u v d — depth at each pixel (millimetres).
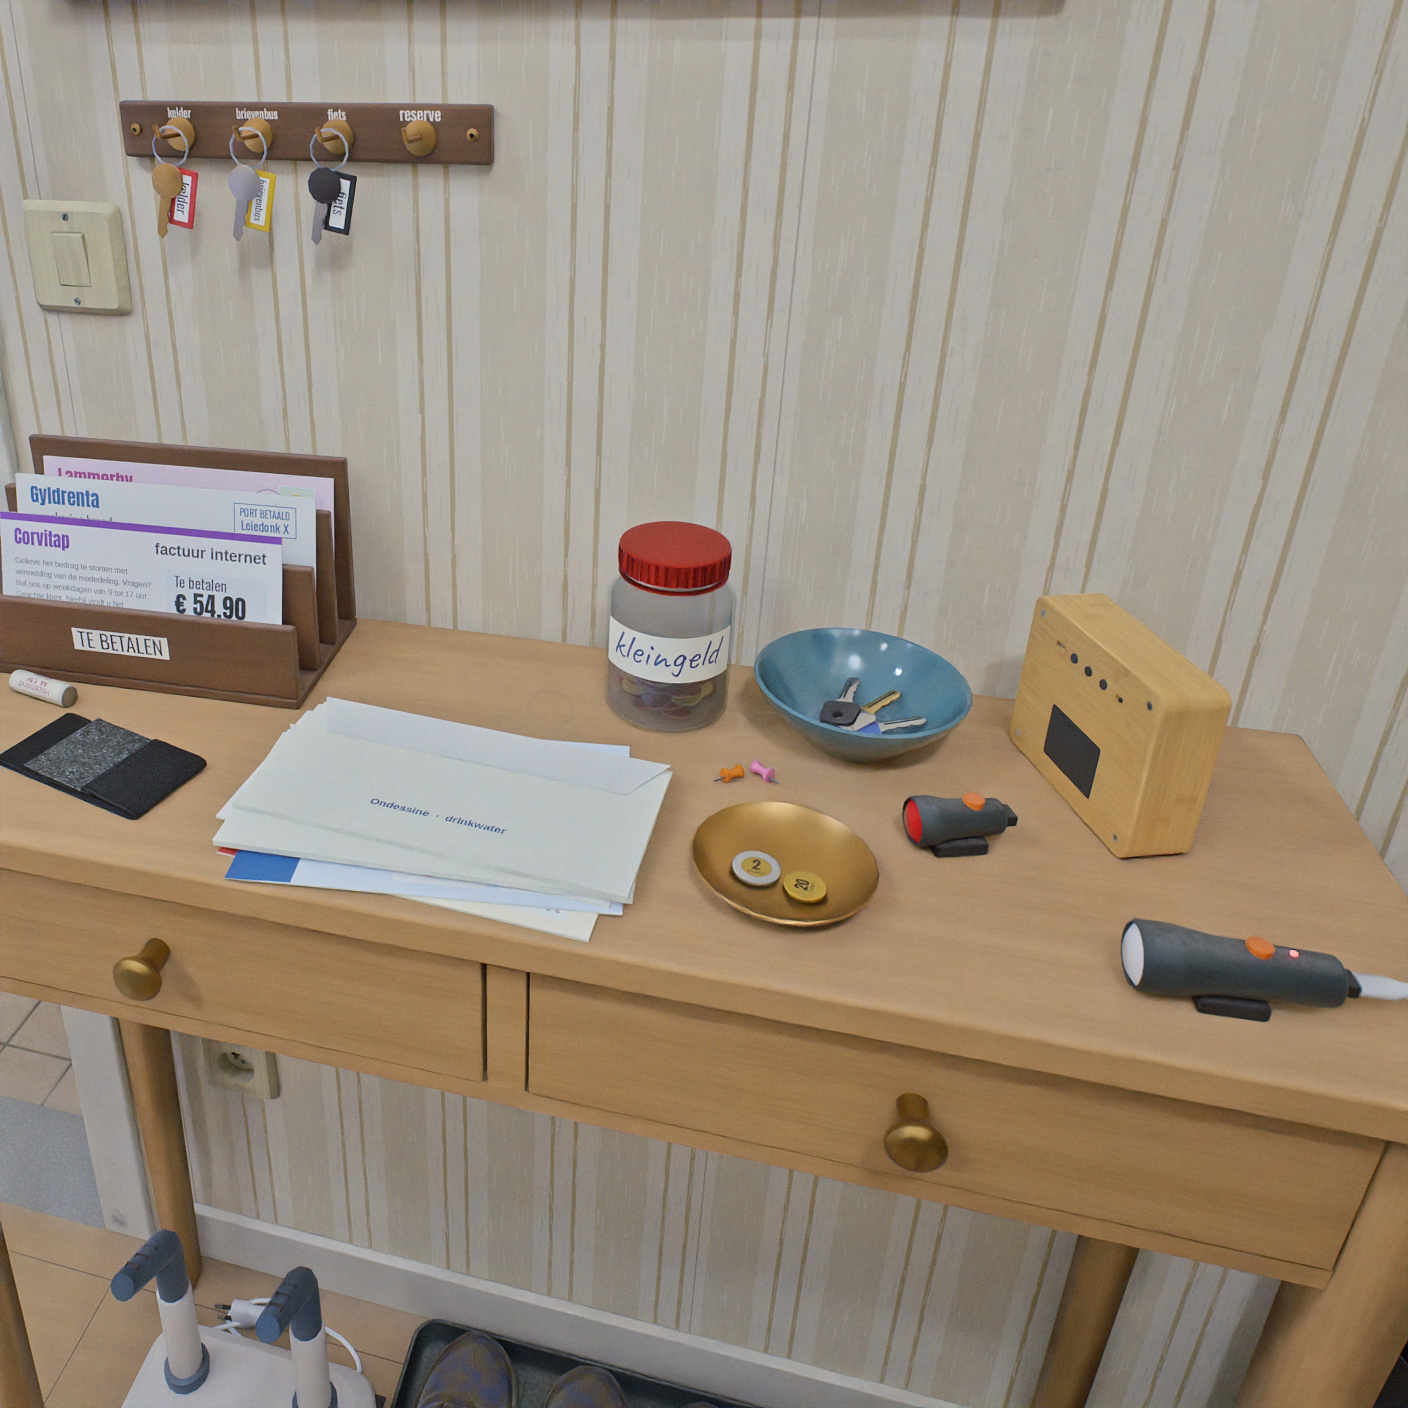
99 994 695
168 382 861
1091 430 705
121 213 817
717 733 735
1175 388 683
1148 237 656
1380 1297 536
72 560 799
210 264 815
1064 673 663
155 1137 1141
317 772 677
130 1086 1201
